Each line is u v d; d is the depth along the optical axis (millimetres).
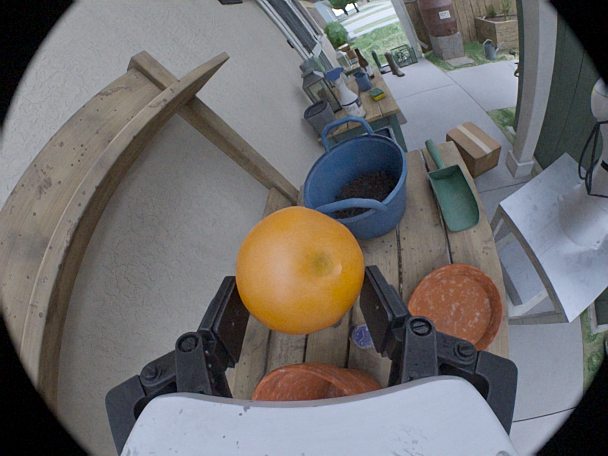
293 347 372
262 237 78
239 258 82
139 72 221
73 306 136
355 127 903
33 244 79
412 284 308
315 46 1466
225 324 71
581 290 140
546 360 330
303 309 69
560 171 255
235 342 76
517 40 953
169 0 271
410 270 322
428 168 396
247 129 579
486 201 934
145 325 242
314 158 952
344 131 935
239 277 79
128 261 247
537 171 732
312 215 90
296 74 990
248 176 556
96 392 108
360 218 290
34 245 80
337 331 341
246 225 519
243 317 94
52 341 52
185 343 56
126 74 197
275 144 697
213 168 452
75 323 130
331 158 432
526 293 425
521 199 332
